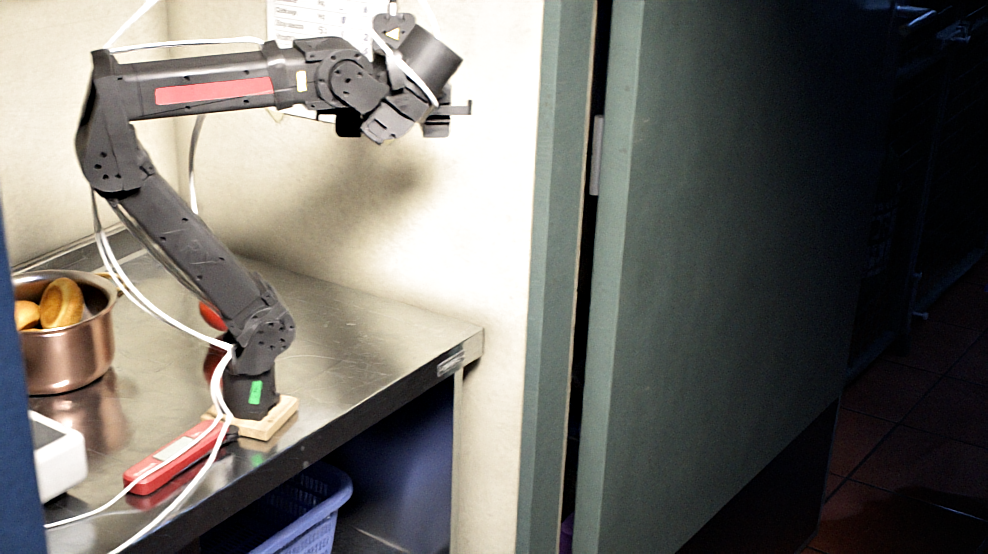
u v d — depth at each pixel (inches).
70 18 72.59
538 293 67.08
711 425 84.64
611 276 69.58
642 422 76.54
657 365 75.87
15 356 30.85
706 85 70.50
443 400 72.00
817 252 90.22
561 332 69.48
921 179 126.75
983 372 131.52
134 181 54.35
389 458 76.34
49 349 63.39
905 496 113.57
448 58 55.19
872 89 89.32
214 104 54.37
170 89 53.80
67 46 72.97
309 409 62.62
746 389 87.48
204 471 57.99
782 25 75.58
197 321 71.71
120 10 75.01
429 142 68.39
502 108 64.76
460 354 68.17
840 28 82.13
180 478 57.88
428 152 68.66
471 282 69.85
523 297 67.98
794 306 89.83
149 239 80.71
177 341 69.70
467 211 68.37
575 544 77.69
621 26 64.19
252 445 60.00
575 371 106.54
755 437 91.33
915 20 84.63
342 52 54.28
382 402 64.17
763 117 77.20
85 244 77.05
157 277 77.22
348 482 75.31
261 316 58.71
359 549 78.48
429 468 74.52
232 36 74.78
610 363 71.56
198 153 80.02
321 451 61.56
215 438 59.45
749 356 86.21
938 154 155.56
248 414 60.70
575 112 64.27
